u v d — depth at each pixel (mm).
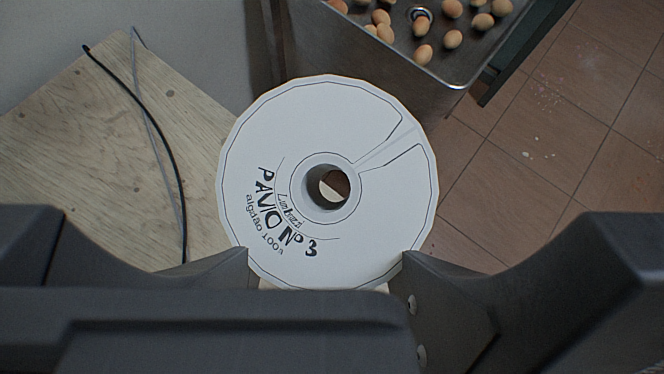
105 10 566
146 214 479
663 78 1793
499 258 1430
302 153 123
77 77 535
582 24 1864
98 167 494
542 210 1511
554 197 1535
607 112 1699
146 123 516
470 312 71
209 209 488
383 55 678
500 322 62
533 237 1470
